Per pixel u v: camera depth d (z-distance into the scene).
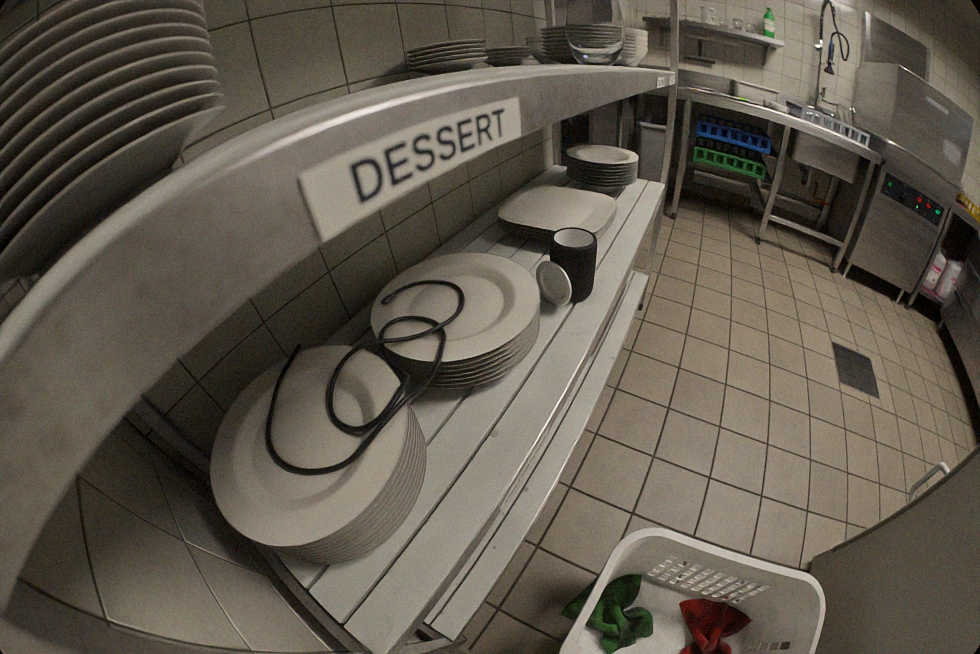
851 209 1.347
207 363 0.417
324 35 0.380
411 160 0.114
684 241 1.870
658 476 0.912
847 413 0.872
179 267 0.060
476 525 0.354
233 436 0.338
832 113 1.279
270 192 0.076
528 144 1.038
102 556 0.094
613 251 0.737
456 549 0.334
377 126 0.098
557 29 0.455
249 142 0.067
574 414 0.897
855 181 1.266
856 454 0.743
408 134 0.108
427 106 0.112
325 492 0.295
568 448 0.826
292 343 0.556
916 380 0.824
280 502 0.285
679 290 1.535
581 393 0.944
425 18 0.517
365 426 0.340
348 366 0.408
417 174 0.119
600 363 1.015
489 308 0.527
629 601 0.634
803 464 0.802
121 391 0.051
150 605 0.105
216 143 0.328
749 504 0.772
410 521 0.362
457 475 0.409
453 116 0.123
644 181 1.064
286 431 0.357
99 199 0.078
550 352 0.537
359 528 0.283
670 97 0.839
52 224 0.055
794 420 0.930
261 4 0.269
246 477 0.304
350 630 0.262
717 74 1.699
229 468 0.305
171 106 0.083
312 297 0.568
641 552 0.624
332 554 0.286
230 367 0.456
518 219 0.794
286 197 0.081
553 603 0.695
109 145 0.064
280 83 0.366
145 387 0.058
